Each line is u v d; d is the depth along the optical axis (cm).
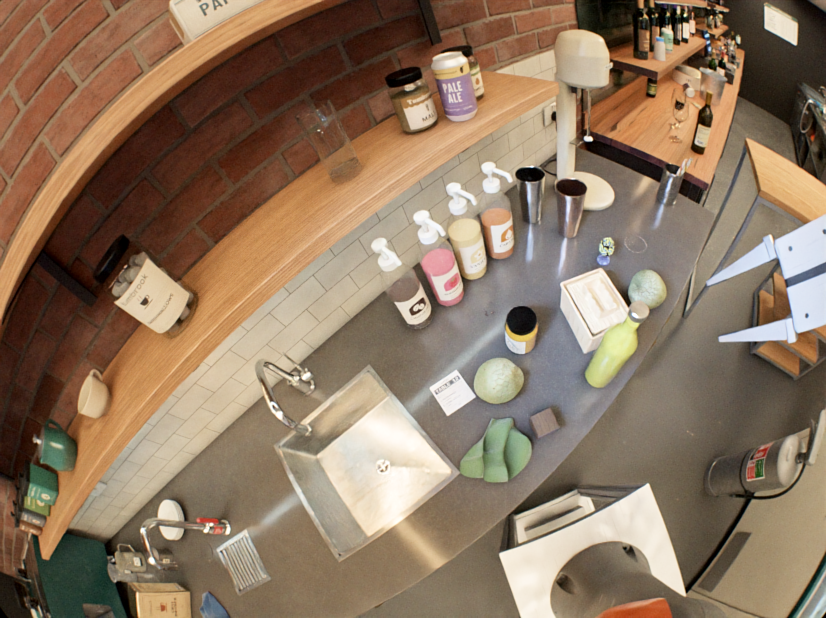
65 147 24.4
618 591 27.5
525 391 66.7
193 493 73.3
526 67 75.2
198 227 52.0
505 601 93.9
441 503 58.1
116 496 62.5
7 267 13.5
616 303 60.9
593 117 112.1
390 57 54.5
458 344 78.5
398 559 52.8
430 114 50.6
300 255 43.8
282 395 85.3
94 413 35.7
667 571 34.9
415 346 81.9
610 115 114.8
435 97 63.3
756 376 101.2
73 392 43.3
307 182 55.6
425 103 48.5
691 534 78.3
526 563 49.1
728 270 25.2
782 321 17.3
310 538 59.5
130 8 18.3
